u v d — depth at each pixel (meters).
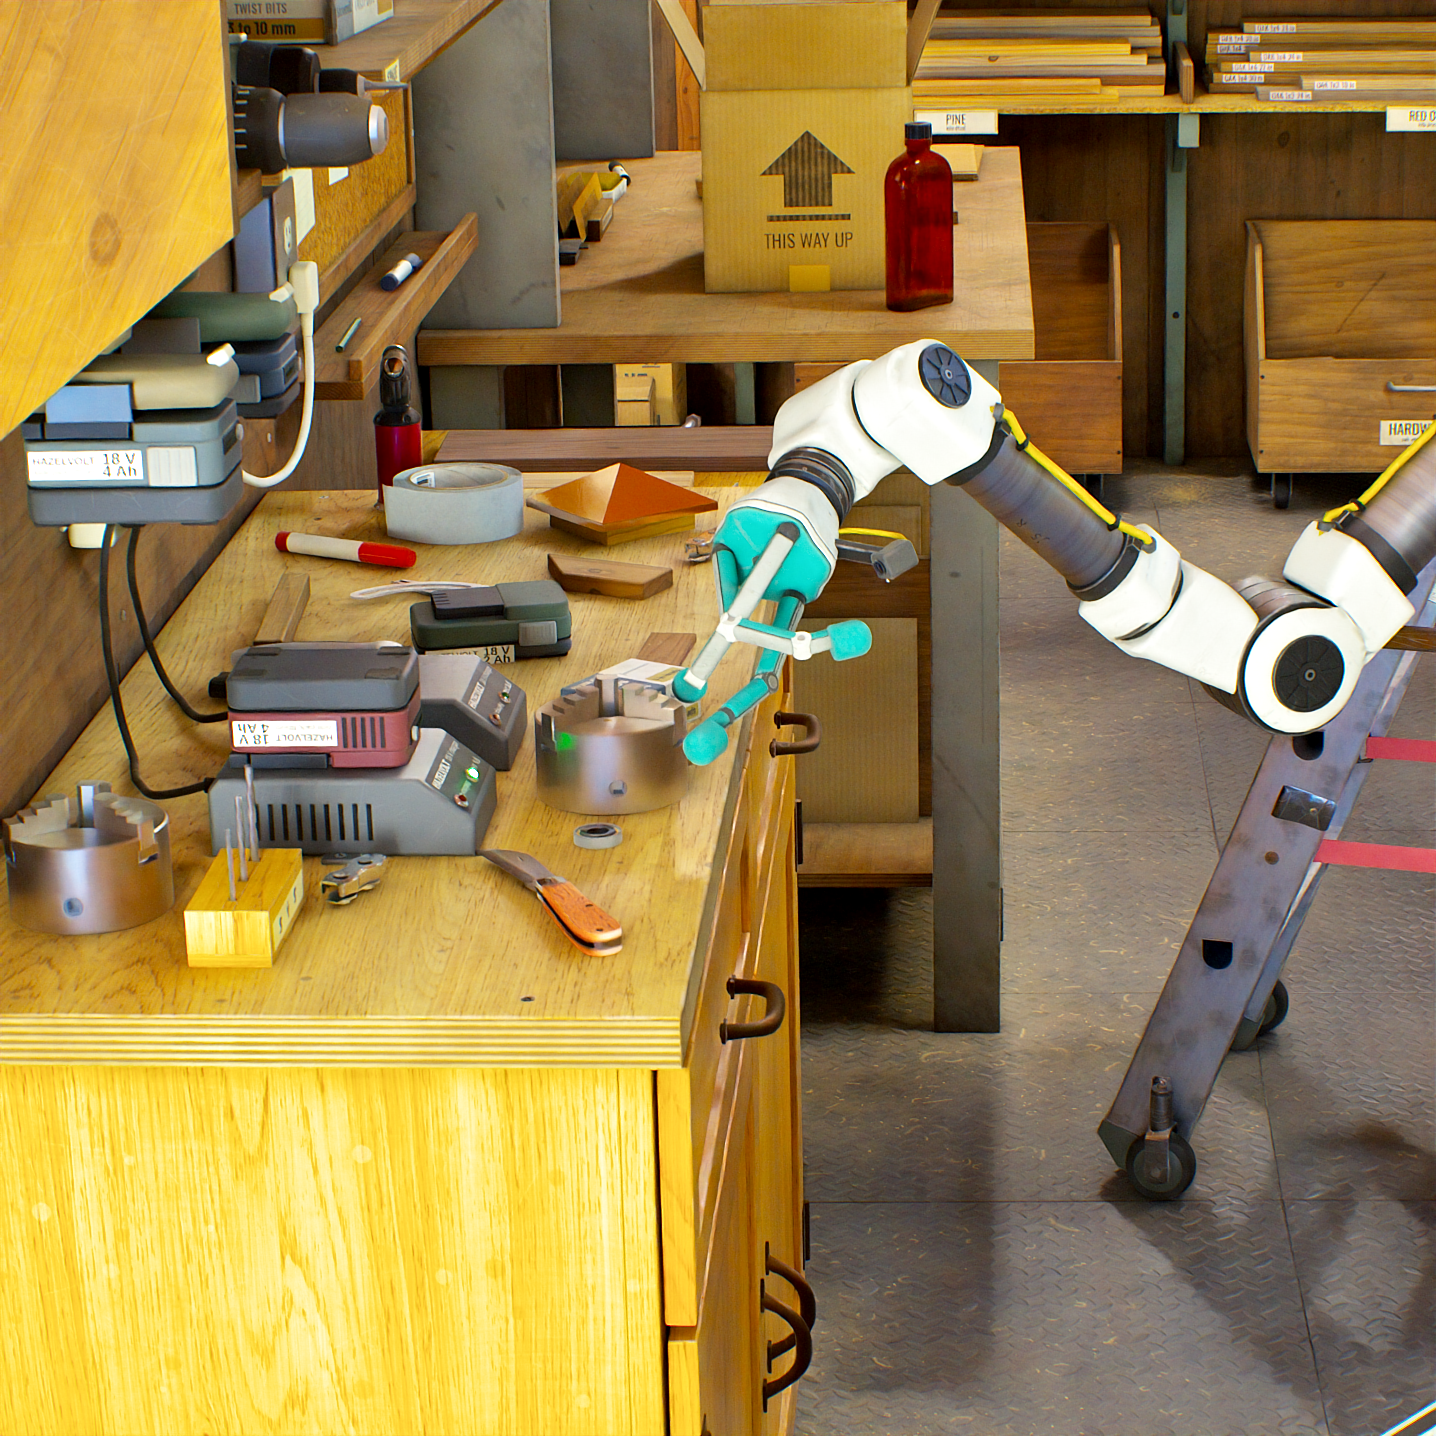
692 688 2.400
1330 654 2.556
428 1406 2.120
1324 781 3.704
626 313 4.176
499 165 4.048
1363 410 6.570
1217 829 5.003
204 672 2.682
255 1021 2.030
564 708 2.346
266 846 2.282
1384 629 2.576
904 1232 3.806
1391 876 4.803
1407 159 6.906
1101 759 5.312
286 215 3.027
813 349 4.058
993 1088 4.164
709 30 4.140
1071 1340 3.559
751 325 4.090
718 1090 2.338
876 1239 3.791
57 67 1.893
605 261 4.504
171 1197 2.089
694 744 2.288
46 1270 2.109
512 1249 2.085
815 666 4.448
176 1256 2.101
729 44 4.154
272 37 2.557
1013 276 4.342
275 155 2.003
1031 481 2.468
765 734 2.914
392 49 2.513
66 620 2.453
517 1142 2.064
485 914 2.177
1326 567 2.569
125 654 2.692
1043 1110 4.100
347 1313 2.104
